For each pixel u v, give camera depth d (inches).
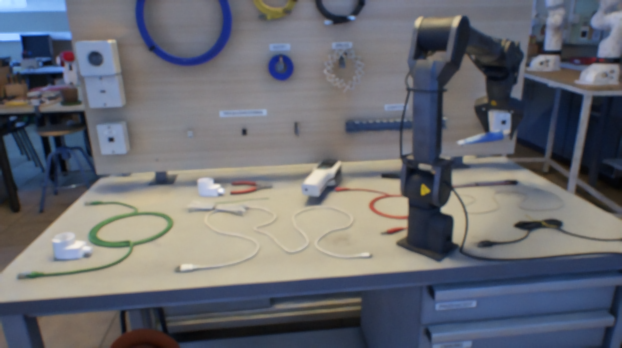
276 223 39.66
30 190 138.33
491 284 34.14
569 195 44.71
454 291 33.50
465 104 50.91
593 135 135.44
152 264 33.18
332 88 48.60
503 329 35.21
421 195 32.99
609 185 133.01
